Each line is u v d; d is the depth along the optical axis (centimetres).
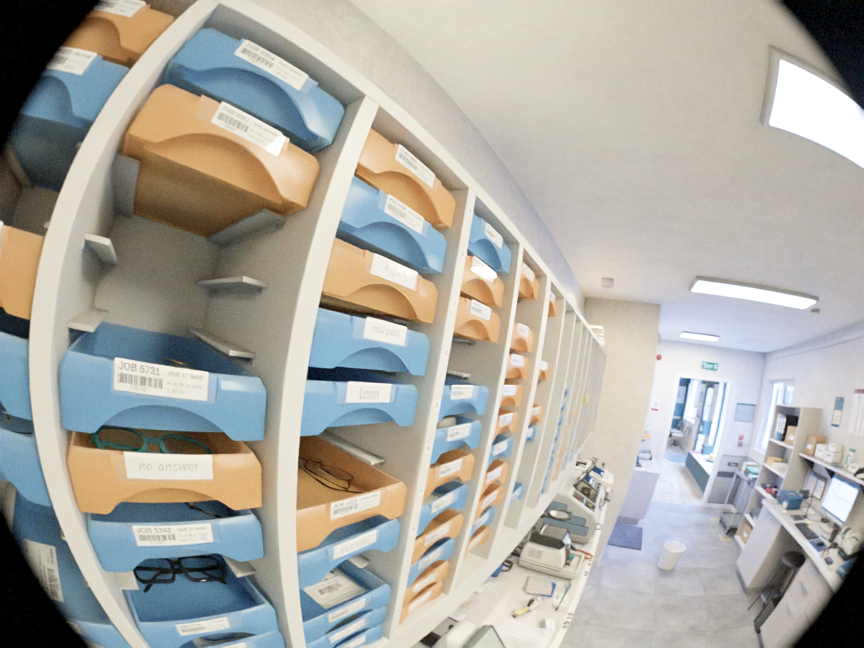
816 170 31.5
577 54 50.2
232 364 24.4
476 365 56.7
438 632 68.9
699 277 159.7
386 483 37.6
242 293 27.7
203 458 16.5
